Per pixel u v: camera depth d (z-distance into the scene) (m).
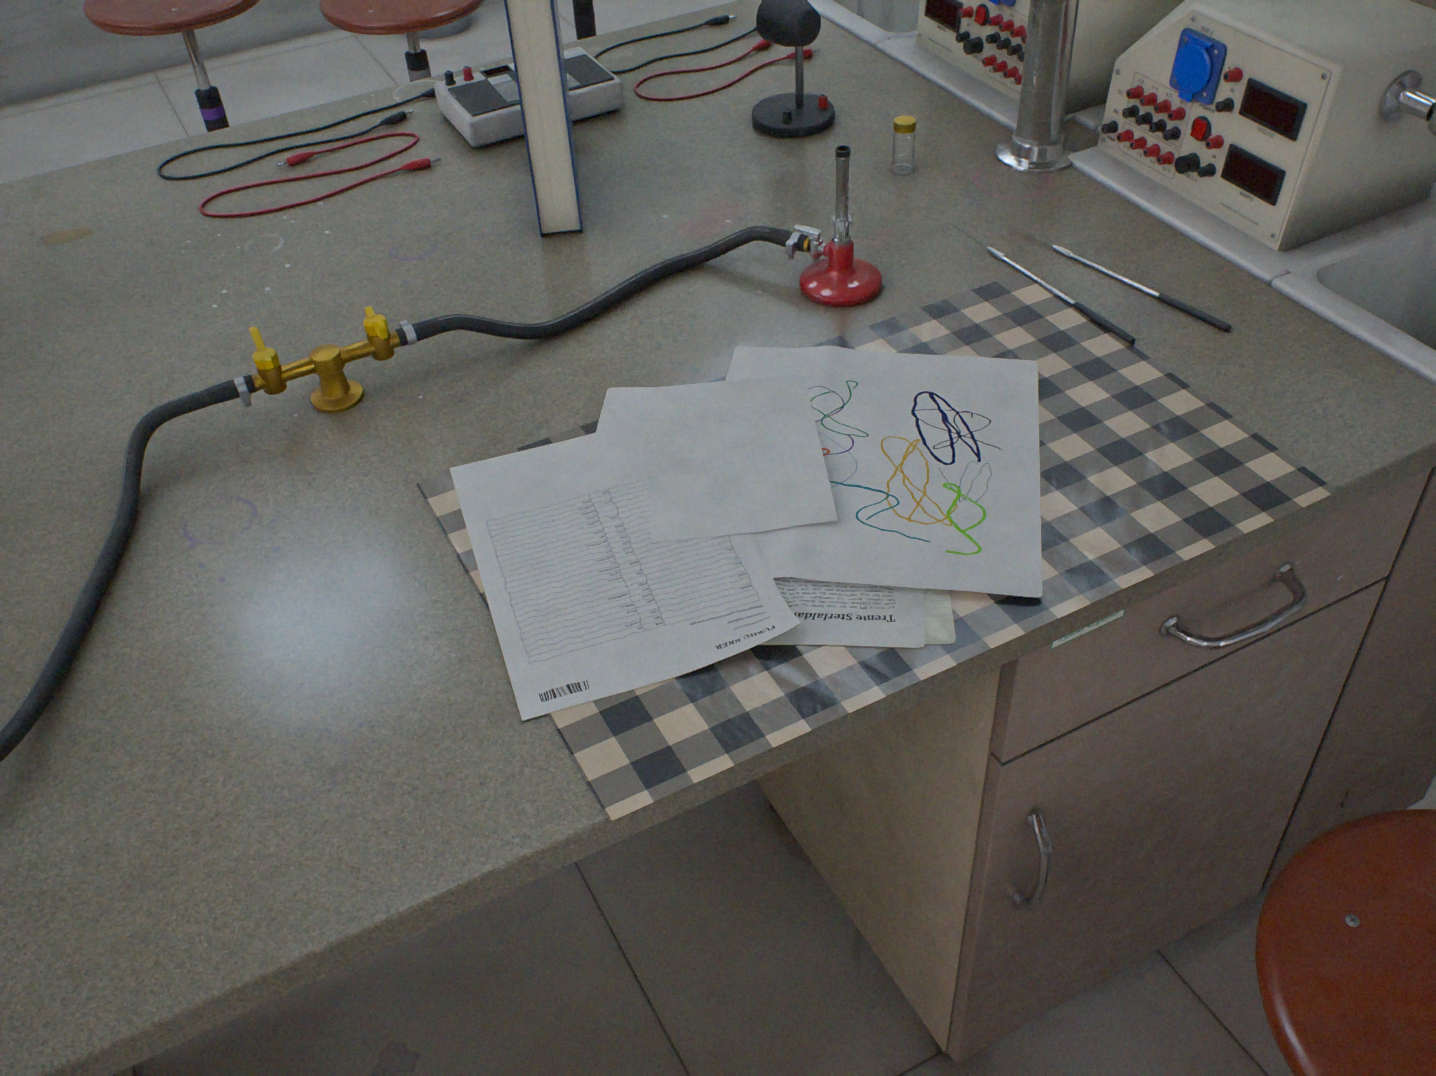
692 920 1.760
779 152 1.534
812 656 0.949
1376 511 1.175
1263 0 1.317
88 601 1.012
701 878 1.807
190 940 0.805
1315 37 1.239
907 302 1.286
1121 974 1.672
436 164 1.557
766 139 1.561
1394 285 1.360
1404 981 1.055
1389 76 1.224
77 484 1.142
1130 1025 1.622
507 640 0.975
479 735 0.912
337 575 1.040
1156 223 1.372
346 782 0.888
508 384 1.219
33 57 3.823
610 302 1.298
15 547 1.085
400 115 1.644
